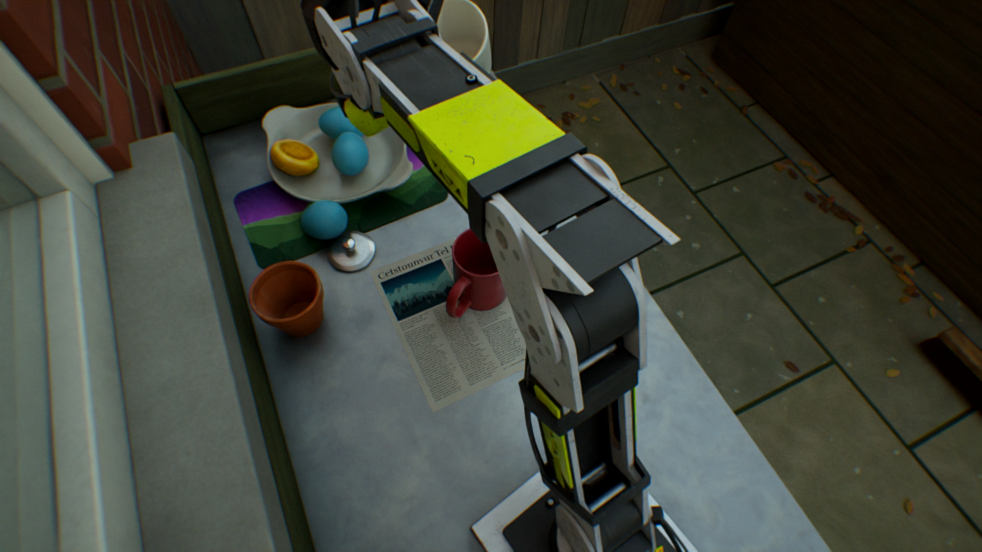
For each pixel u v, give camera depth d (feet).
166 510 1.355
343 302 2.503
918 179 5.867
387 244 2.680
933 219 5.873
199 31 4.942
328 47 1.387
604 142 7.019
